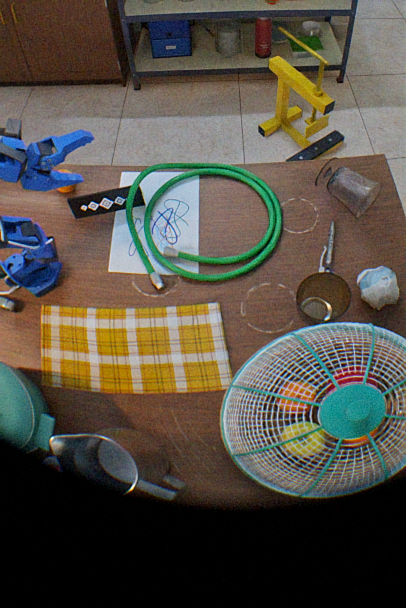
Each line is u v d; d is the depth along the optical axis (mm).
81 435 274
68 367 478
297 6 1924
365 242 695
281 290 627
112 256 669
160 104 2078
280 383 481
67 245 678
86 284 617
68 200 706
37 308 561
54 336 521
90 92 2144
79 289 607
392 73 2272
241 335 559
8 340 495
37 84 2175
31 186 493
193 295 618
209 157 1812
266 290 627
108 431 336
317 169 839
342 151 1831
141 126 1955
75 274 631
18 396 345
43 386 438
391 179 809
